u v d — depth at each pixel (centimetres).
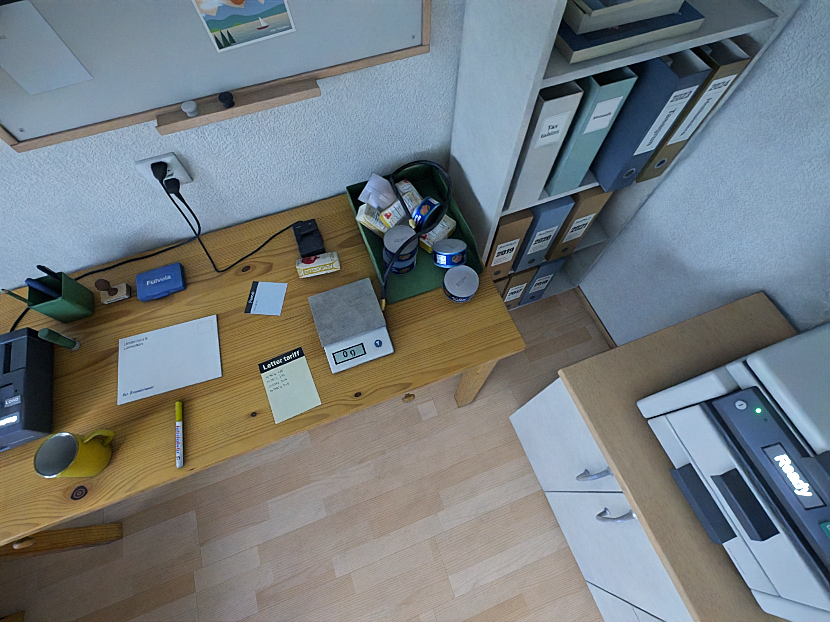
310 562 137.4
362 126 98.0
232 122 85.3
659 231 125.6
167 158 85.8
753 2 77.6
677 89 77.0
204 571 136.5
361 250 104.7
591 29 70.2
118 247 103.5
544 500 145.0
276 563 137.4
